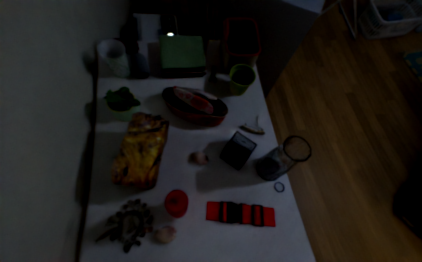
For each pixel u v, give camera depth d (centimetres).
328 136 168.0
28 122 44.7
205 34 197.8
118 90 69.6
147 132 56.4
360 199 150.9
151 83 79.7
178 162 68.7
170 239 58.0
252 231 63.0
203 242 60.6
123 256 57.7
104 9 107.4
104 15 105.6
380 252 139.6
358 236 141.5
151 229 60.1
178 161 68.8
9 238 39.4
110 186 63.9
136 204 62.6
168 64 78.1
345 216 145.3
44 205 47.4
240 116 78.1
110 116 72.7
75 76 66.0
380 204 151.1
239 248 61.0
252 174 69.7
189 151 70.6
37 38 51.6
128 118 70.6
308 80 188.4
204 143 72.3
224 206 63.5
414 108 185.4
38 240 45.7
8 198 39.2
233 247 60.9
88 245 58.1
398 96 189.1
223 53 81.9
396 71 199.8
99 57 81.6
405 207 143.2
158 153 56.2
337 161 160.3
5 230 38.7
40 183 46.5
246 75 79.6
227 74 85.2
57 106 54.7
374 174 159.2
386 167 162.3
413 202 141.3
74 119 62.0
